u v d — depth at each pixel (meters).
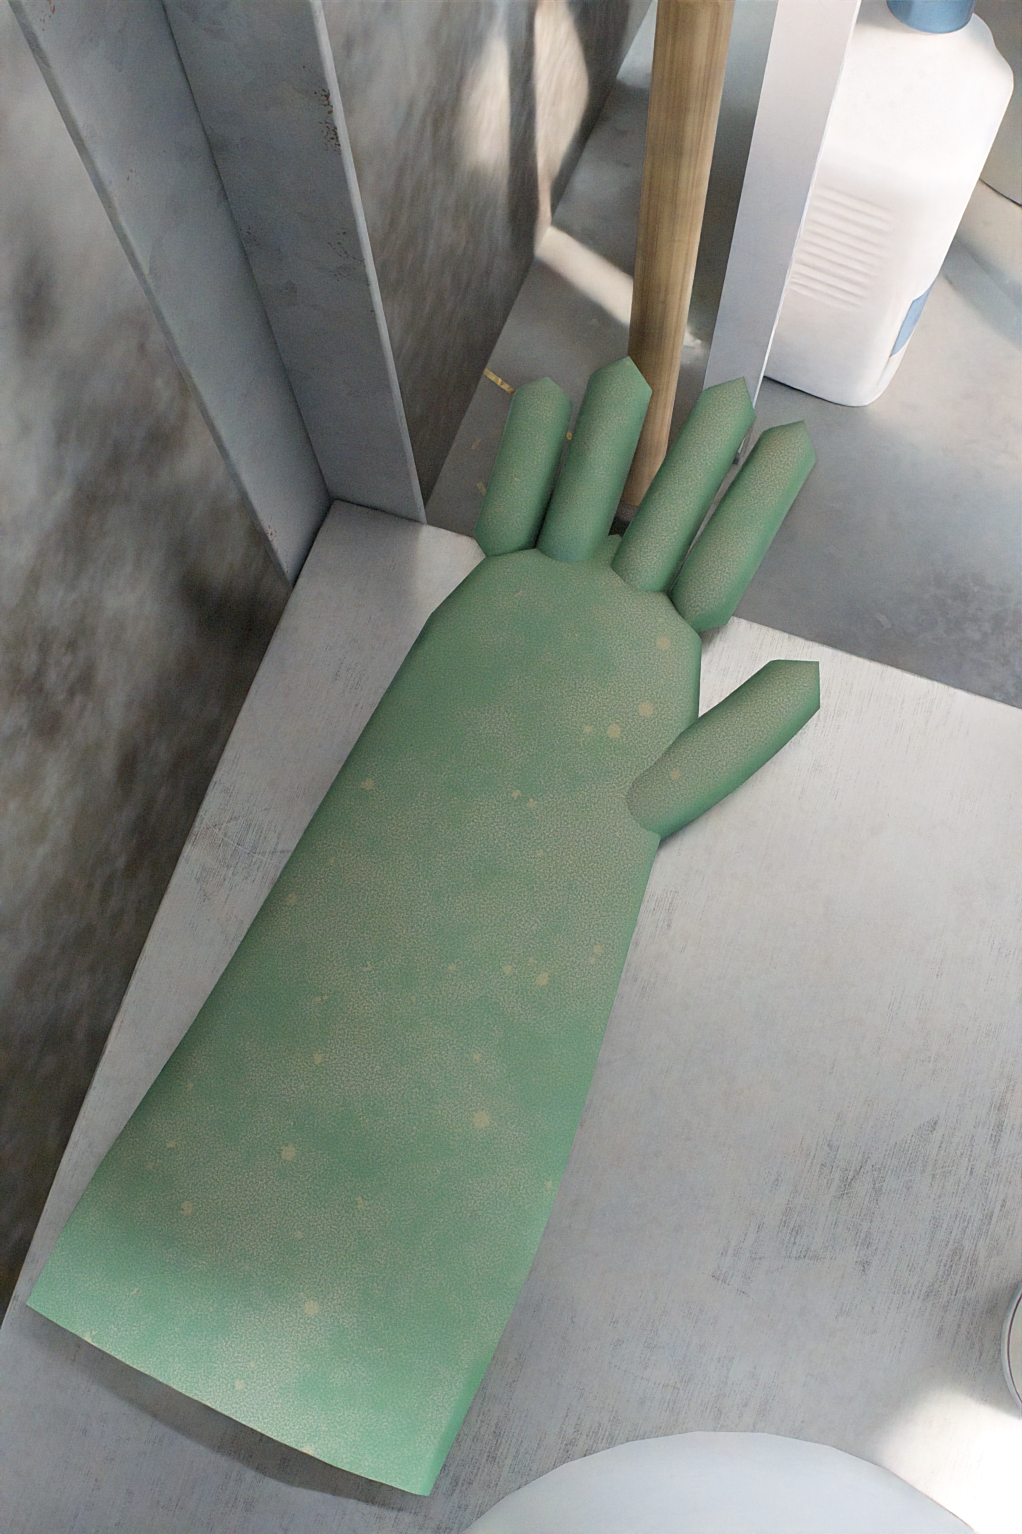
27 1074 0.436
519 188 0.697
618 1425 0.346
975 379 0.761
